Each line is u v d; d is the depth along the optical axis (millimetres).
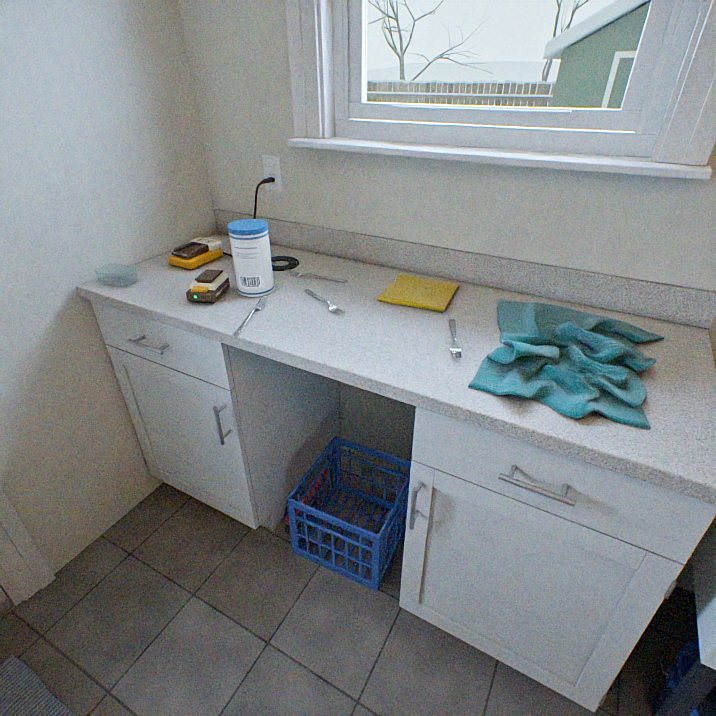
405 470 1927
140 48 1359
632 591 912
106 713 1234
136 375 1496
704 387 925
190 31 1452
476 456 943
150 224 1533
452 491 1026
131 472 1738
